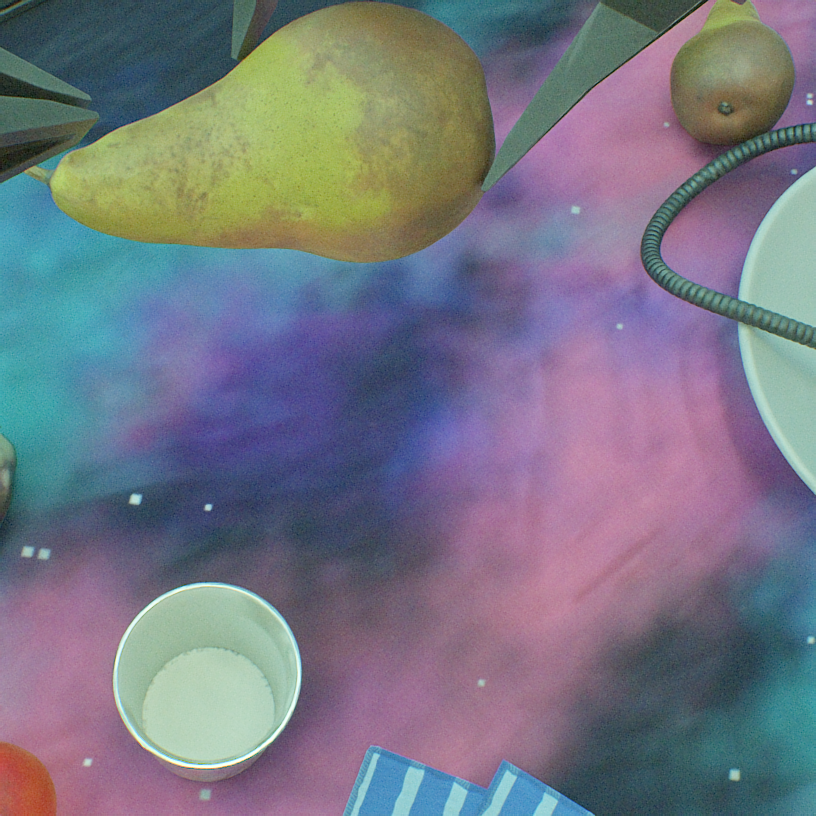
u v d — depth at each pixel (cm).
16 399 69.8
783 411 70.1
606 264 77.4
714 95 76.2
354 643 67.3
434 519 70.3
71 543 67.4
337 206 36.1
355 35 35.8
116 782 63.4
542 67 82.0
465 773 65.7
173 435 70.2
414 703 66.6
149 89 77.9
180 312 72.9
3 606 65.8
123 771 63.6
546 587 69.7
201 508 68.9
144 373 71.3
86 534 67.7
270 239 37.3
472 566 69.6
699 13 85.2
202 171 35.8
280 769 64.6
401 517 70.1
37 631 65.6
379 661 67.2
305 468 70.5
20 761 59.4
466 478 71.4
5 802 57.8
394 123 35.4
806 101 83.7
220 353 72.3
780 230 73.8
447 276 75.8
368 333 73.8
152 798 63.4
